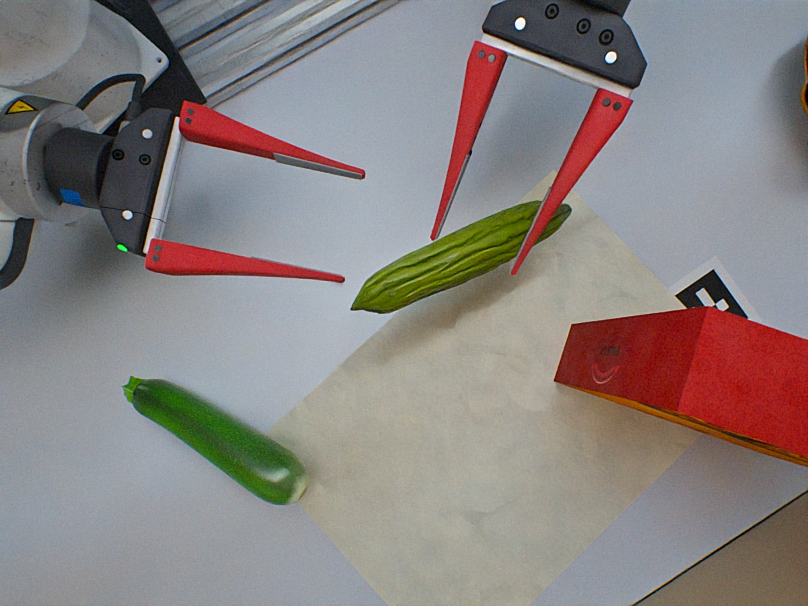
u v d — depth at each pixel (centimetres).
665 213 47.2
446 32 48.5
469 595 44.1
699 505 45.0
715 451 45.5
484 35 27.5
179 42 45.6
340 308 46.2
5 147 26.0
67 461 44.8
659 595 43.7
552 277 46.6
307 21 45.2
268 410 45.3
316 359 45.8
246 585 44.1
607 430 45.4
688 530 44.9
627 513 44.9
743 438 28.3
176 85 44.0
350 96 47.9
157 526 44.4
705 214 47.3
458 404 45.5
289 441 45.1
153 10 44.9
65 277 46.1
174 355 45.7
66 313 45.9
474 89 28.2
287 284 46.3
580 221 47.0
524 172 47.4
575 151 28.0
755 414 24.6
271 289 46.2
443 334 46.0
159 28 44.4
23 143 26.0
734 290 46.7
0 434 44.9
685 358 25.4
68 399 45.2
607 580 44.4
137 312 45.9
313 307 46.1
